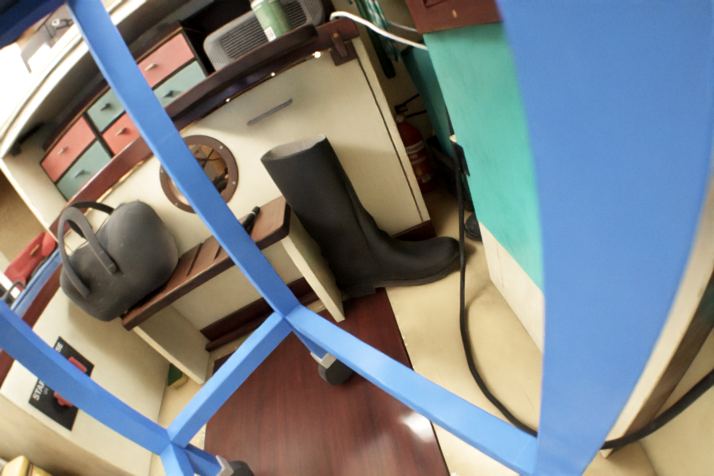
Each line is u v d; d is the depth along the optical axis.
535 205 0.280
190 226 0.649
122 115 0.505
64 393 0.259
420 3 0.230
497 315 0.601
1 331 0.187
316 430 0.570
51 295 0.509
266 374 0.707
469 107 0.304
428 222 0.785
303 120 0.570
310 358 0.693
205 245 0.636
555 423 0.130
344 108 0.573
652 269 0.051
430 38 0.285
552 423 0.133
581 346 0.083
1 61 0.301
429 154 0.995
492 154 0.316
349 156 0.645
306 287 0.828
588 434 0.117
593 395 0.095
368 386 0.597
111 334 0.680
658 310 0.056
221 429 0.643
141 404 0.699
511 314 0.591
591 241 0.058
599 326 0.073
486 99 0.259
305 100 0.543
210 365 0.803
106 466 0.529
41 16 0.107
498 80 0.220
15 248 0.844
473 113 0.304
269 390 0.672
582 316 0.075
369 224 0.644
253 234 0.562
